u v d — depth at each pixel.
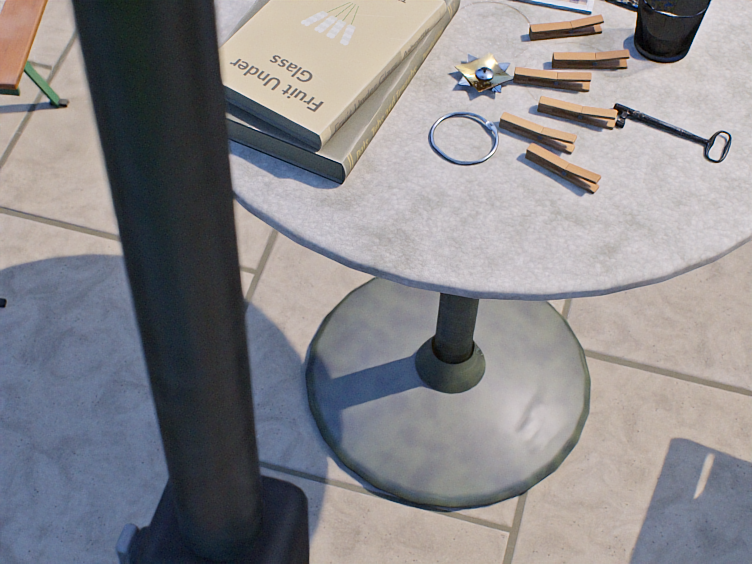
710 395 1.911
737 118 1.244
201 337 0.446
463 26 1.304
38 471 1.809
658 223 1.169
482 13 1.316
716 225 1.169
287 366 1.917
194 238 0.403
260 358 1.923
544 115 1.239
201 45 0.347
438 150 1.206
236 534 0.574
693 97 1.258
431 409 1.836
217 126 0.376
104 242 2.037
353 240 1.148
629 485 1.824
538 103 1.233
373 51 1.212
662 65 1.281
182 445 0.508
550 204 1.178
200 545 0.582
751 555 1.768
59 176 2.108
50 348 1.924
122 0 0.323
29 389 1.883
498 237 1.155
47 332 1.939
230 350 0.463
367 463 1.805
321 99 1.176
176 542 0.595
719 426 1.881
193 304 0.430
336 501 1.796
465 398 1.844
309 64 1.200
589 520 1.792
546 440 1.830
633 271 1.138
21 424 1.850
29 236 2.039
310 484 1.810
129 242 0.410
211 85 0.362
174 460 0.525
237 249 0.434
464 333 1.769
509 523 1.784
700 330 1.975
